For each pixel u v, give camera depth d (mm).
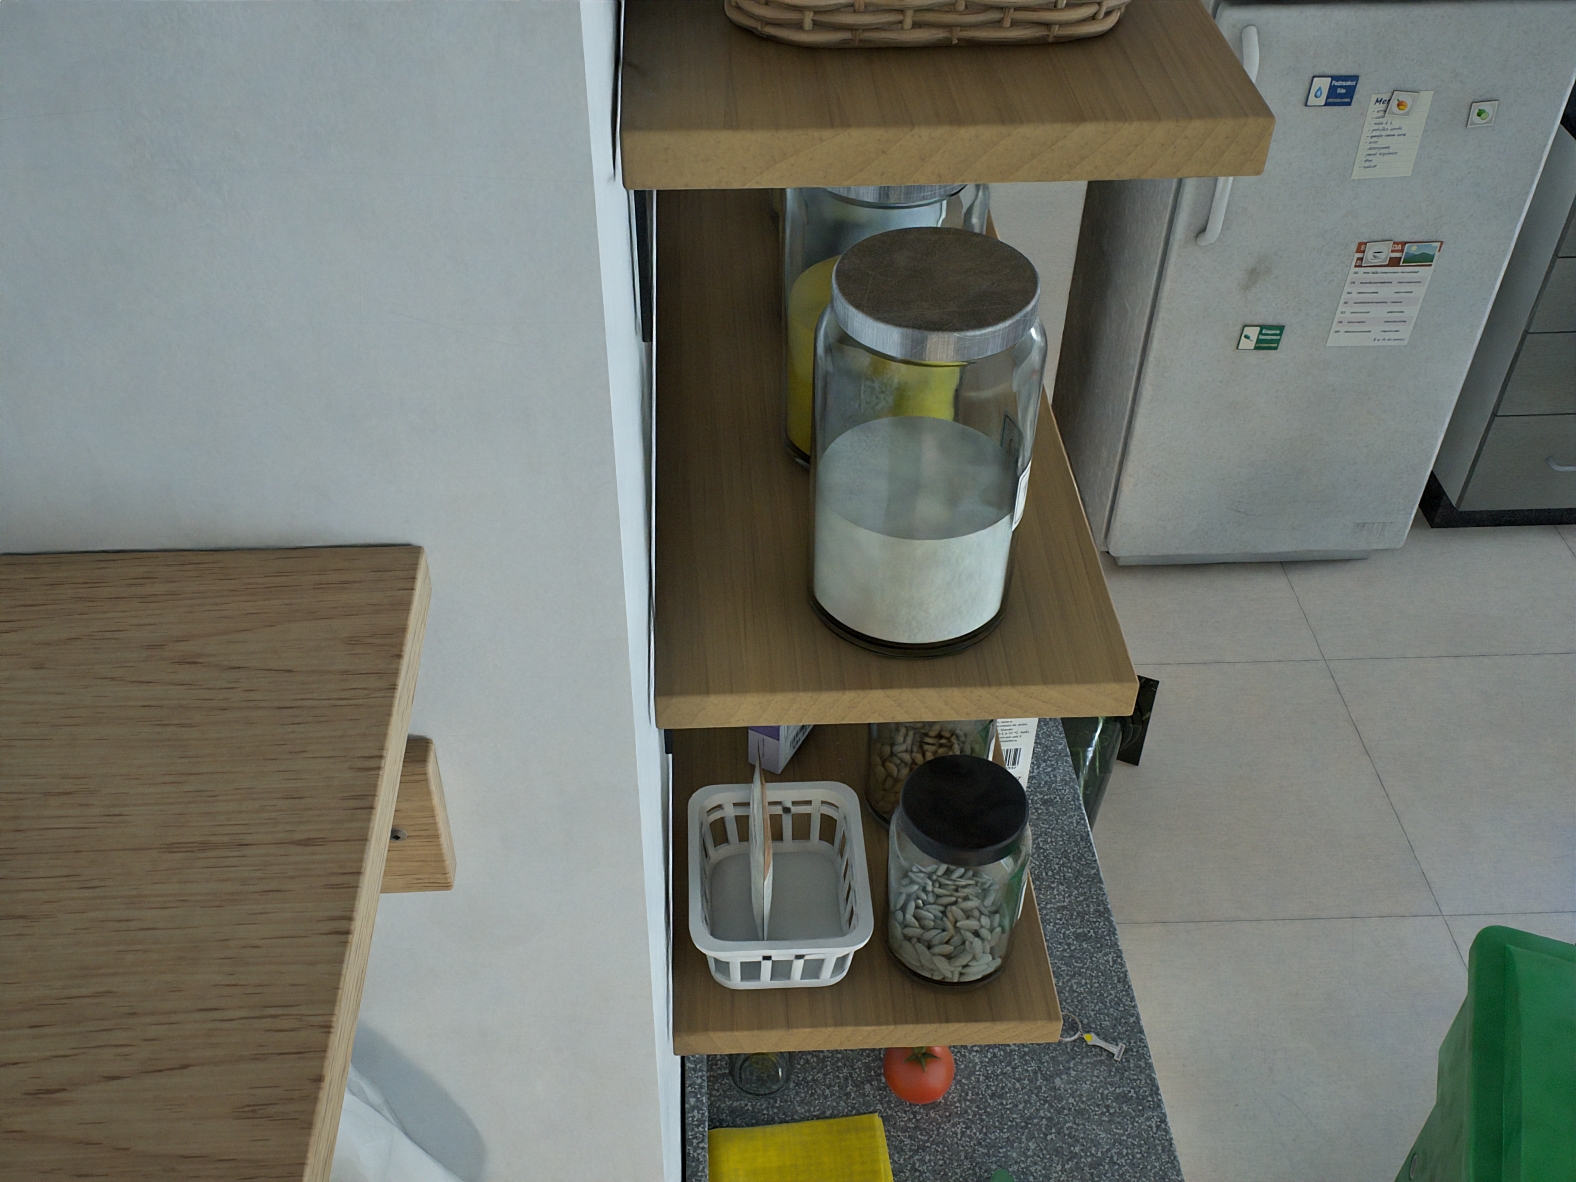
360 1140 723
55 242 483
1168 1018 2511
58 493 545
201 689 511
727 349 1027
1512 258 3071
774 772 1150
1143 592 3267
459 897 703
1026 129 596
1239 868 2735
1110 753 2746
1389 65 2555
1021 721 1583
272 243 486
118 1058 412
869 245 741
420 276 495
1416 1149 1949
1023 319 701
